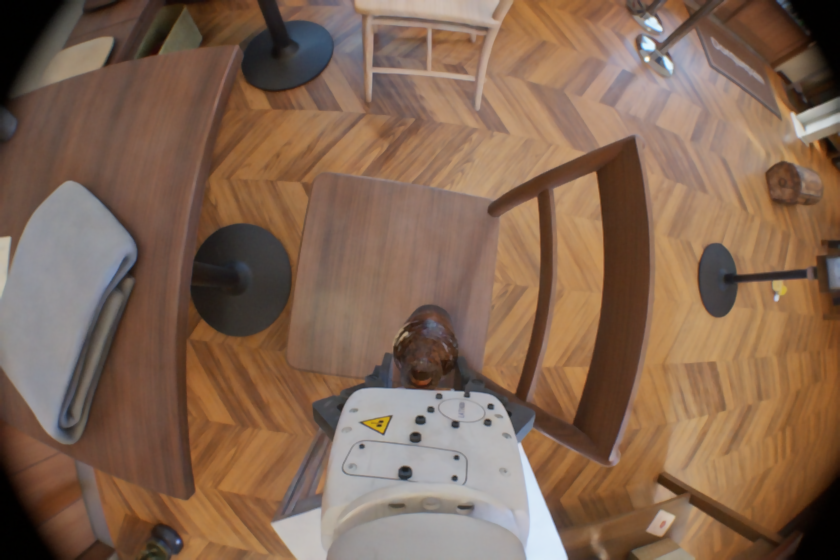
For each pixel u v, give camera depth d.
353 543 0.075
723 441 1.218
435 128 1.071
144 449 0.266
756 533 0.568
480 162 1.087
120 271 0.251
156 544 0.756
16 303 0.197
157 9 0.612
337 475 0.112
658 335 1.161
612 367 0.303
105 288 0.233
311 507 0.416
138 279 0.276
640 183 0.284
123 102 0.276
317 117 1.019
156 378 0.274
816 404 1.436
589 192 1.141
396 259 0.594
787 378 1.338
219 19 0.975
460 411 0.163
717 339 1.219
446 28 0.696
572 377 1.098
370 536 0.075
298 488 0.493
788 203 1.288
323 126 1.020
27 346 0.195
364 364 0.578
